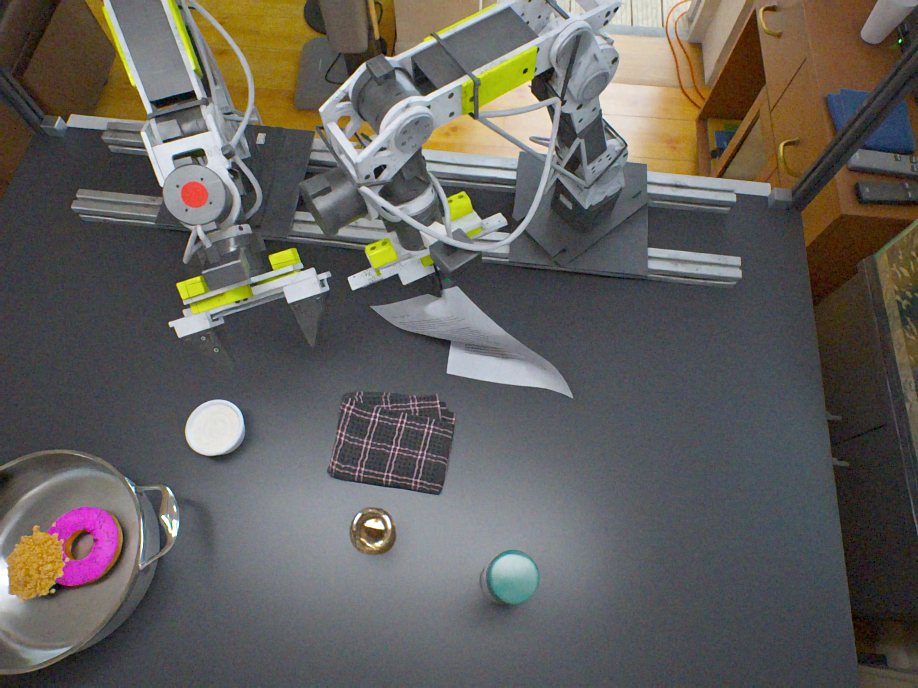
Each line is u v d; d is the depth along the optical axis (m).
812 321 1.007
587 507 0.887
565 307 1.013
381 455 0.891
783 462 0.915
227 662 0.805
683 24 2.442
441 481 0.880
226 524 0.873
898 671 1.286
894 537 1.054
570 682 0.799
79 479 0.892
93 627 0.817
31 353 0.973
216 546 0.861
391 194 0.648
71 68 1.956
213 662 0.805
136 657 0.806
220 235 0.695
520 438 0.926
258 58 2.351
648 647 0.816
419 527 0.874
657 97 2.291
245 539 0.865
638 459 0.915
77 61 1.981
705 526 0.878
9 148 1.795
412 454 0.891
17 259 1.039
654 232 1.071
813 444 0.926
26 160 1.121
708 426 0.935
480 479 0.901
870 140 1.228
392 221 0.631
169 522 0.783
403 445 0.897
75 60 1.971
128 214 1.033
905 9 1.264
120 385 0.953
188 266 1.037
